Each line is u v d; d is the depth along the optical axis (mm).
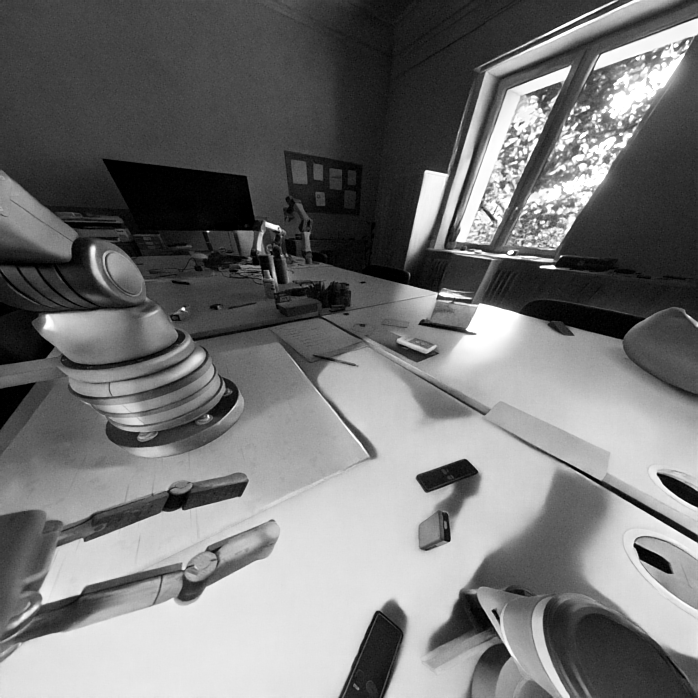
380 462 381
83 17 1760
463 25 2200
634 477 362
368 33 2554
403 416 475
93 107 2015
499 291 2752
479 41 2153
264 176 2906
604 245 2002
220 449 380
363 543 283
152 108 2172
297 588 246
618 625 137
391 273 1690
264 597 240
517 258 2444
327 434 413
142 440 346
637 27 1632
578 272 1892
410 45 2607
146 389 293
